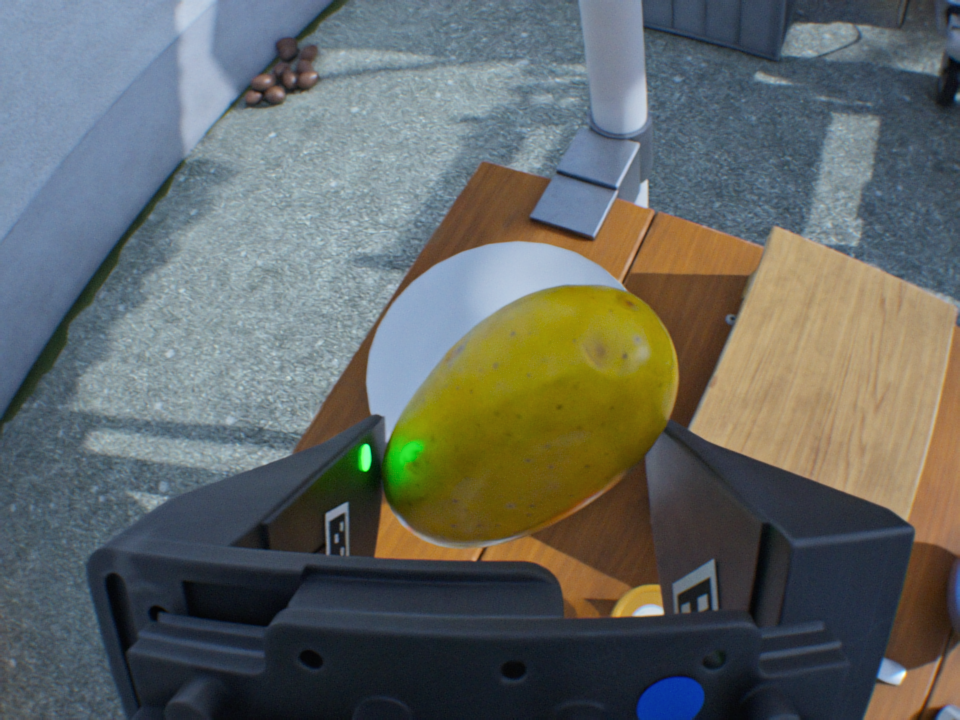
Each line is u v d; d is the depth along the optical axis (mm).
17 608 1453
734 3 1665
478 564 75
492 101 1897
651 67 1841
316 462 117
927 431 333
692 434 129
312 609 67
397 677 61
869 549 74
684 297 483
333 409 503
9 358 1752
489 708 61
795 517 82
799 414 361
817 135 1602
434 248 553
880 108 1604
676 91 1774
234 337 1692
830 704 58
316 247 1771
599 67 495
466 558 430
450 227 560
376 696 62
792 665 59
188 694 60
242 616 77
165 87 1923
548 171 1722
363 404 500
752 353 386
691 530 114
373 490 143
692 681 59
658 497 138
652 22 1902
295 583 73
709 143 1660
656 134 1710
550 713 61
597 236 524
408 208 1763
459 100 1929
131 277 1900
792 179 1552
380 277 1675
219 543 80
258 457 1513
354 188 1844
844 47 1747
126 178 1937
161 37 1829
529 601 69
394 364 471
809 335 382
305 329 1651
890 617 74
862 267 393
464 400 125
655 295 489
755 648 58
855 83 1666
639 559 404
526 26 2050
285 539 95
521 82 1913
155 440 1600
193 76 2003
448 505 136
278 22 2219
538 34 2016
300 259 1764
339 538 118
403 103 1977
